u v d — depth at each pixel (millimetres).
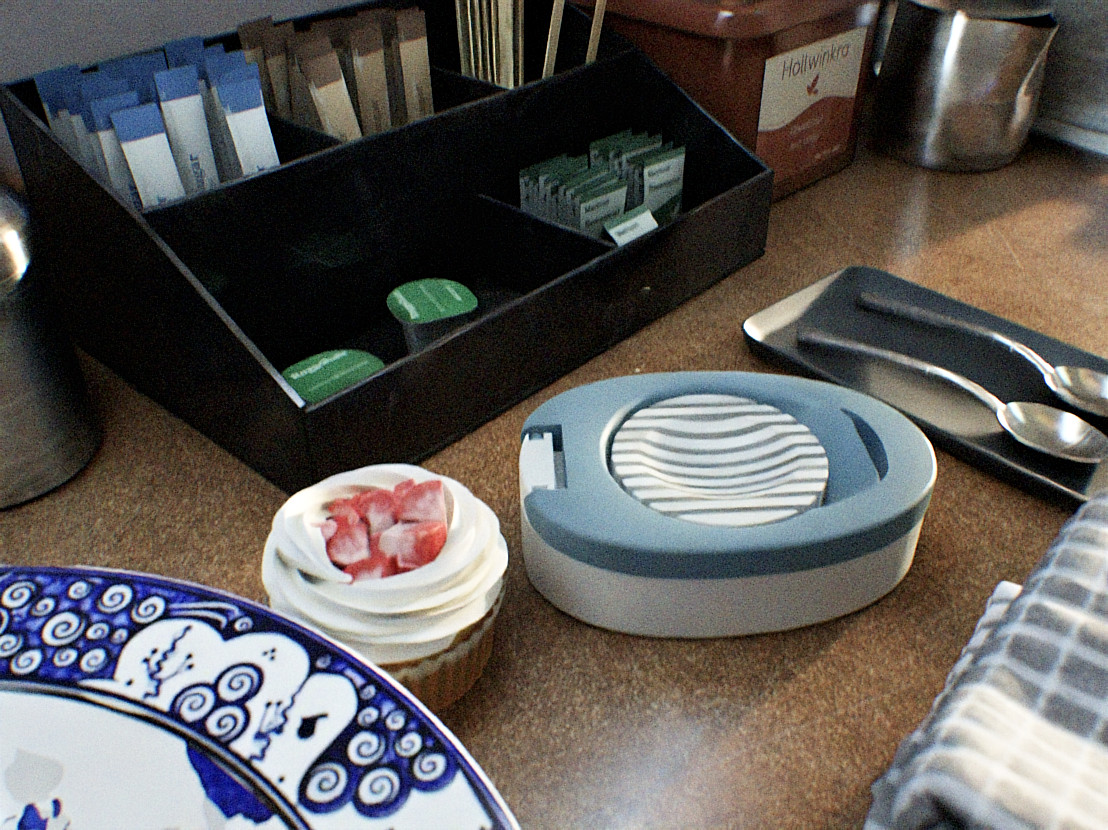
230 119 381
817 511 290
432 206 434
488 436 379
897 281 462
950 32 556
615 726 272
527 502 295
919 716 276
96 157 361
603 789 256
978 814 164
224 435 364
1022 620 224
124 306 373
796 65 512
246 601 247
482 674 286
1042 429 374
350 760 213
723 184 499
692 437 331
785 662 291
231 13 454
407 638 250
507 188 465
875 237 523
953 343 431
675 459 321
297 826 203
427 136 416
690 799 254
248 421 344
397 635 251
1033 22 598
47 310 331
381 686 226
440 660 257
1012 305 465
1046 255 508
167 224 344
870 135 647
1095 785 179
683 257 446
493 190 459
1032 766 177
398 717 220
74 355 353
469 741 268
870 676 287
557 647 295
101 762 228
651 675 286
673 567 280
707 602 288
